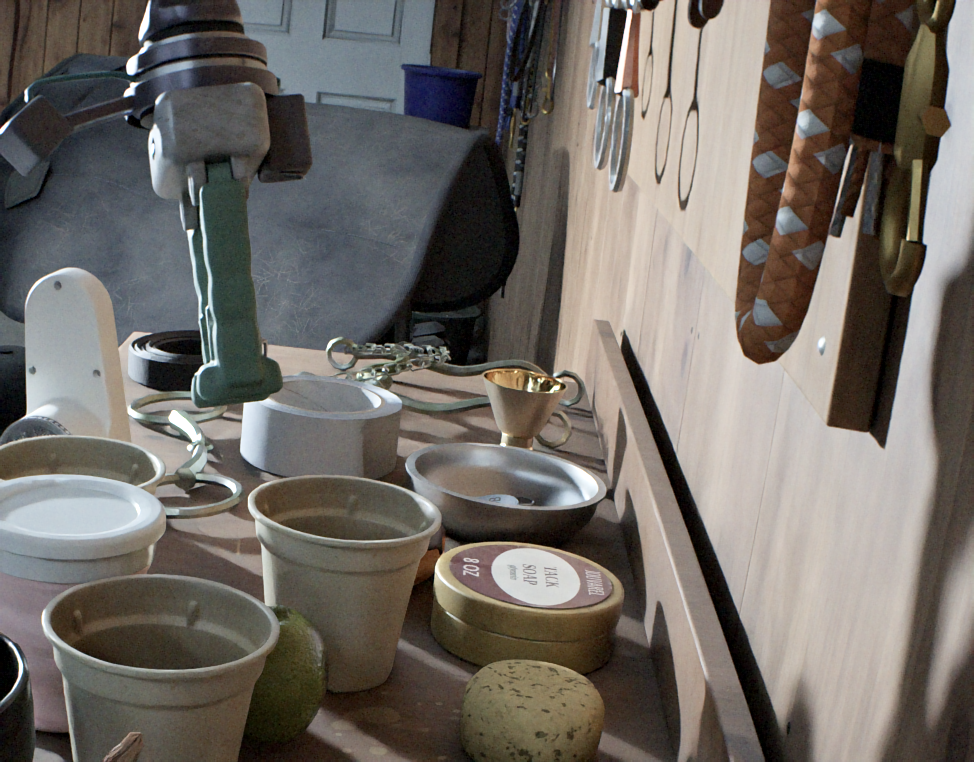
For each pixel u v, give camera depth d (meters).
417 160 2.101
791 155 0.404
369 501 0.804
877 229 0.438
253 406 1.066
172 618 0.664
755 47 0.726
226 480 1.007
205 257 0.652
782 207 0.411
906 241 0.377
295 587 0.747
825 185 0.401
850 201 0.427
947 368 0.467
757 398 0.767
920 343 0.498
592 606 0.808
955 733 0.430
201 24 0.652
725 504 0.827
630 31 0.930
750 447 0.775
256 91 0.640
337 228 2.084
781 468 0.700
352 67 5.486
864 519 0.553
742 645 0.747
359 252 2.066
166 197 0.712
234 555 0.926
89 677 0.590
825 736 0.575
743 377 0.807
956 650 0.438
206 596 0.659
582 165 1.965
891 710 0.497
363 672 0.769
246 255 0.647
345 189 2.098
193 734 0.603
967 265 0.450
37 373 0.950
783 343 0.436
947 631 0.448
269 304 2.085
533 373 1.139
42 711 0.708
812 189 0.401
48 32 5.507
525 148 3.442
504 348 3.721
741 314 0.453
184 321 2.118
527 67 3.209
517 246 2.438
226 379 0.660
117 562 0.667
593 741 0.710
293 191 2.117
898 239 0.397
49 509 0.691
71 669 0.596
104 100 2.232
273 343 2.085
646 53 1.190
